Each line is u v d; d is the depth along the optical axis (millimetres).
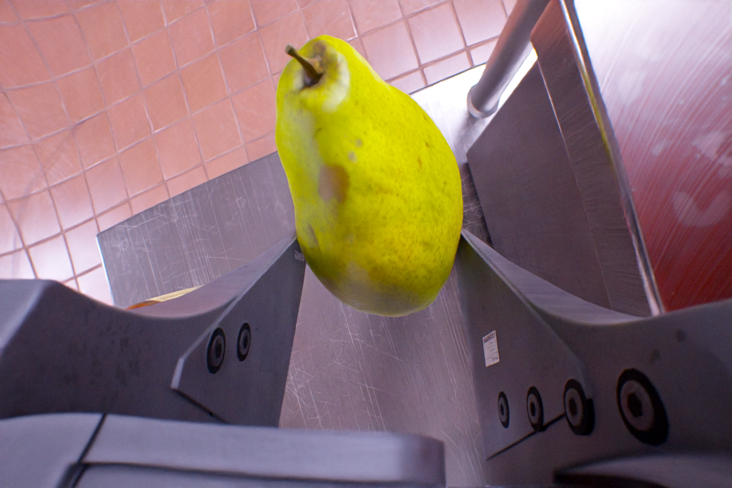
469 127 388
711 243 129
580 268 195
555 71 152
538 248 250
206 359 72
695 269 130
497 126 258
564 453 68
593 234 162
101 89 1395
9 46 1421
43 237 1438
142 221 428
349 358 408
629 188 131
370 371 406
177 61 1359
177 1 1352
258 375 103
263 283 103
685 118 129
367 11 1281
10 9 1413
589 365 60
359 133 104
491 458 113
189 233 423
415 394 402
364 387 407
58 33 1403
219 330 77
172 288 427
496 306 103
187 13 1349
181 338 65
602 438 56
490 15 1239
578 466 64
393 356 403
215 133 1350
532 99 192
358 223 108
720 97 128
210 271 421
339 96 102
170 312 71
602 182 143
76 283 1431
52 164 1425
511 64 274
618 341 52
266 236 413
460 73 388
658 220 130
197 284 423
